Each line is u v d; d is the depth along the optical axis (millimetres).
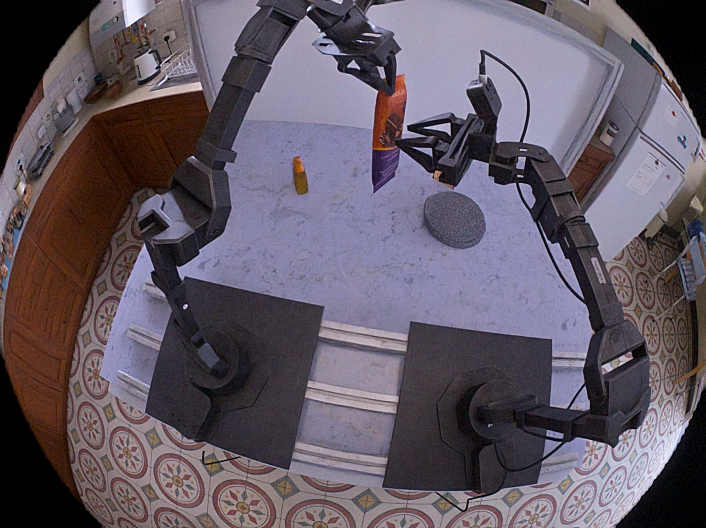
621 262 1877
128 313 731
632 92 840
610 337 232
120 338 693
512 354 667
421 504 1195
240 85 278
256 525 1098
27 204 918
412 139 430
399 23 692
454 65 782
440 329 697
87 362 1418
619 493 962
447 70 804
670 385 1322
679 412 1131
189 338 445
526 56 671
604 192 1289
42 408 851
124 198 1892
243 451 554
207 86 920
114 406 1316
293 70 892
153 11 1117
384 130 450
